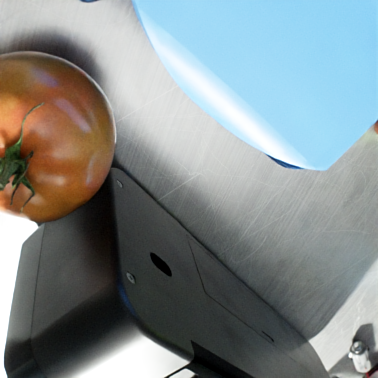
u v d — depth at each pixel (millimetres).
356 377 463
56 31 176
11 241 236
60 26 175
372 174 269
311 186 262
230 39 99
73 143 146
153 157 225
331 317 359
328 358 408
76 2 171
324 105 116
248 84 107
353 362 432
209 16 95
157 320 139
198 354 159
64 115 142
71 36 179
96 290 139
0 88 134
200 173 238
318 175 258
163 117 213
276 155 125
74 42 181
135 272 151
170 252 200
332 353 403
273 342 253
